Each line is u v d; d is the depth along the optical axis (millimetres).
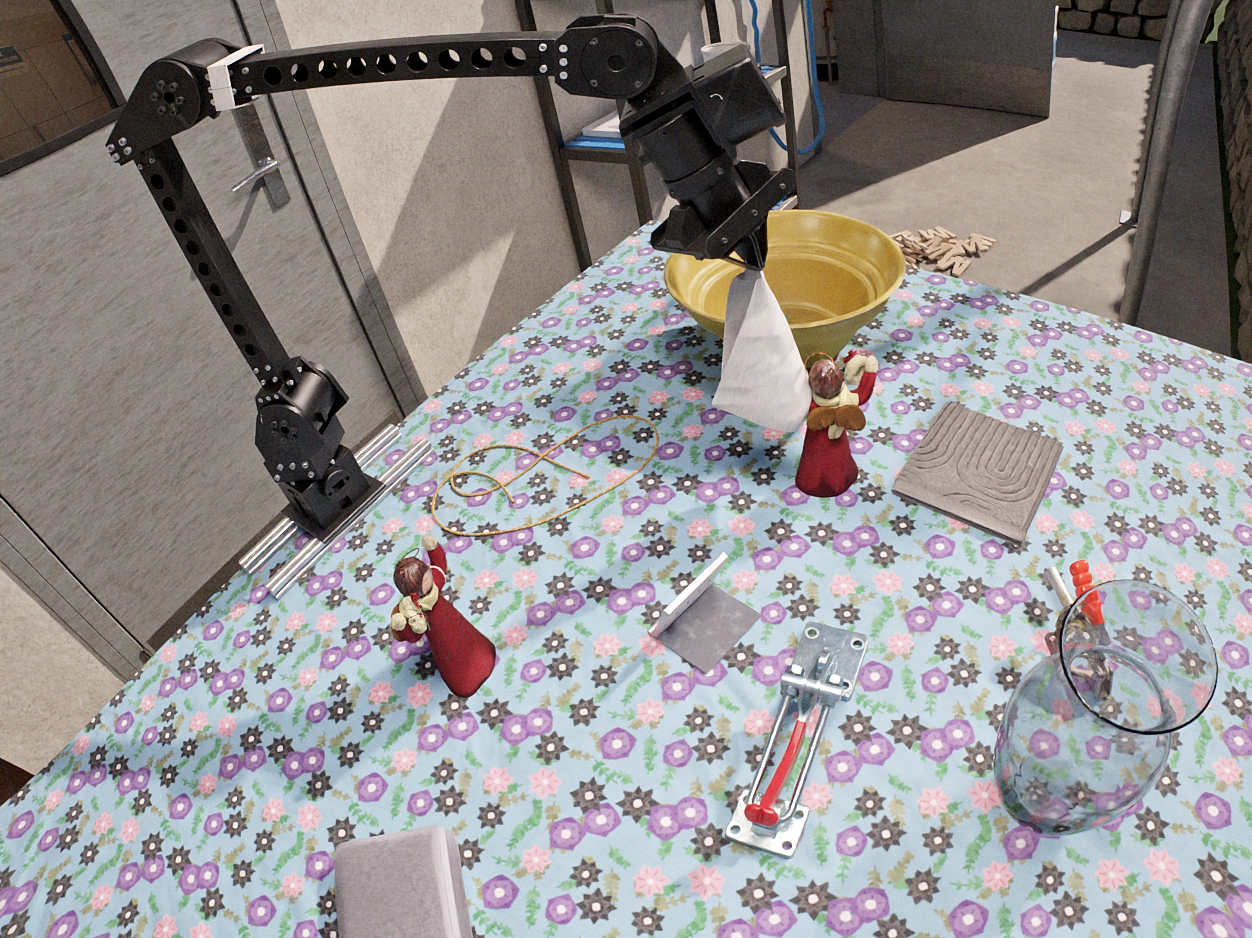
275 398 759
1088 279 2314
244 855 597
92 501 1245
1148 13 4707
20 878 594
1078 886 462
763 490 839
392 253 1707
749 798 556
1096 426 814
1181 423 787
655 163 575
